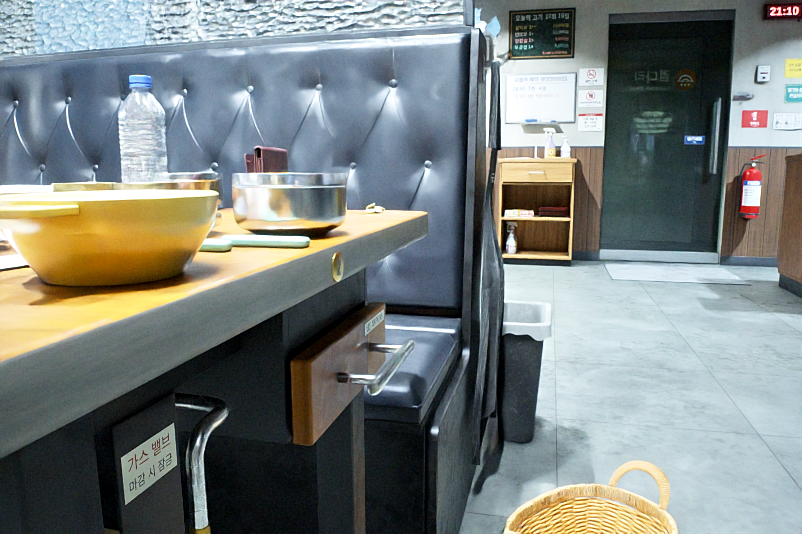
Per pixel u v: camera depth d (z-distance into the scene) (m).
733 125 4.821
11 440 0.190
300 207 0.496
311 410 0.473
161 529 0.378
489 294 1.370
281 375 0.473
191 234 0.313
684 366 2.390
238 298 0.333
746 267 4.882
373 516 1.017
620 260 5.259
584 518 1.257
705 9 4.743
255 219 0.500
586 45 5.006
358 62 1.401
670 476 1.519
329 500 0.763
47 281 0.301
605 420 1.874
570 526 1.242
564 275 4.511
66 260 0.285
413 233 0.760
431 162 1.396
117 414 0.340
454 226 1.366
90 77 1.583
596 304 3.524
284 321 0.469
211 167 1.535
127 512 0.345
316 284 0.446
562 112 5.123
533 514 1.198
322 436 0.752
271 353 0.473
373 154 1.410
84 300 0.268
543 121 5.142
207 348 0.305
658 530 1.163
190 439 0.357
